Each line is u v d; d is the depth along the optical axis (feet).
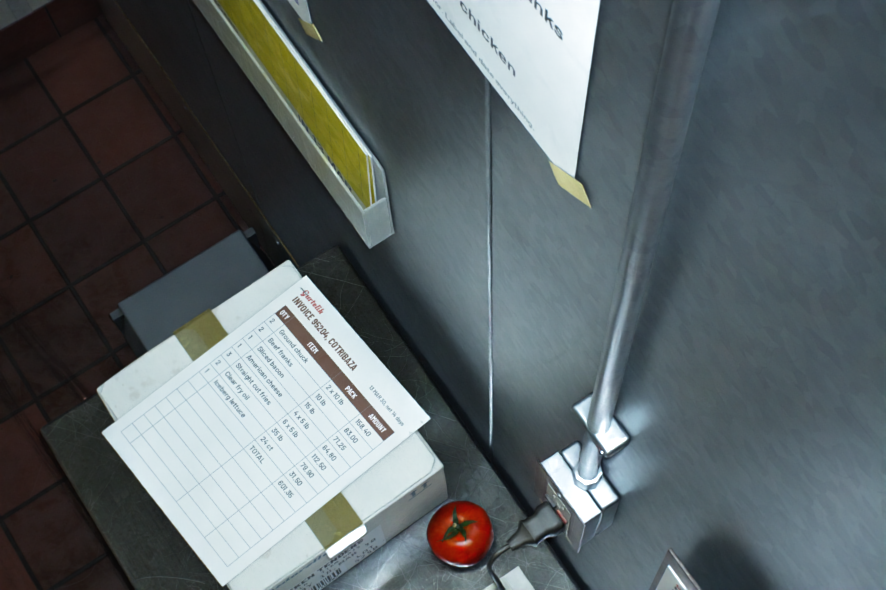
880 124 1.838
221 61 6.457
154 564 5.873
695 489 3.563
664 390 3.322
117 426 5.515
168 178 9.542
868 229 2.023
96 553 8.750
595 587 5.611
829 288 2.242
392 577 5.827
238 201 9.055
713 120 2.269
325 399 5.525
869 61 1.777
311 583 5.597
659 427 3.534
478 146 3.542
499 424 5.449
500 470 6.039
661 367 3.242
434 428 6.021
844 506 2.721
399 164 4.437
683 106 2.187
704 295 2.743
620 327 3.076
